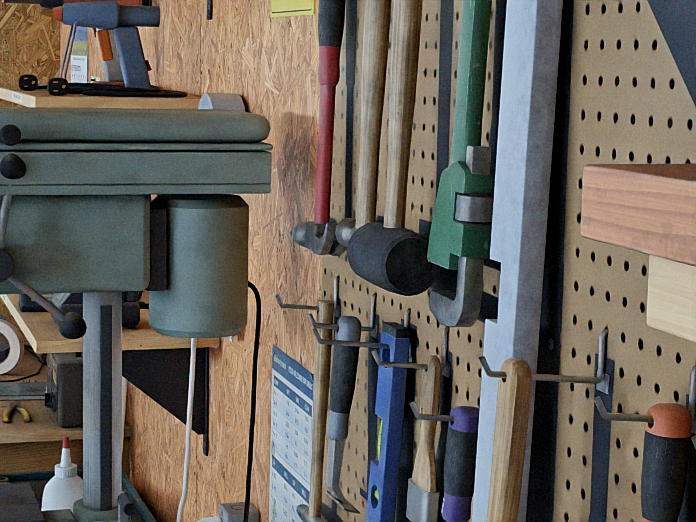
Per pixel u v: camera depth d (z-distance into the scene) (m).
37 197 1.810
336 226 1.660
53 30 4.075
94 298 1.883
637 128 1.062
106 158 1.801
